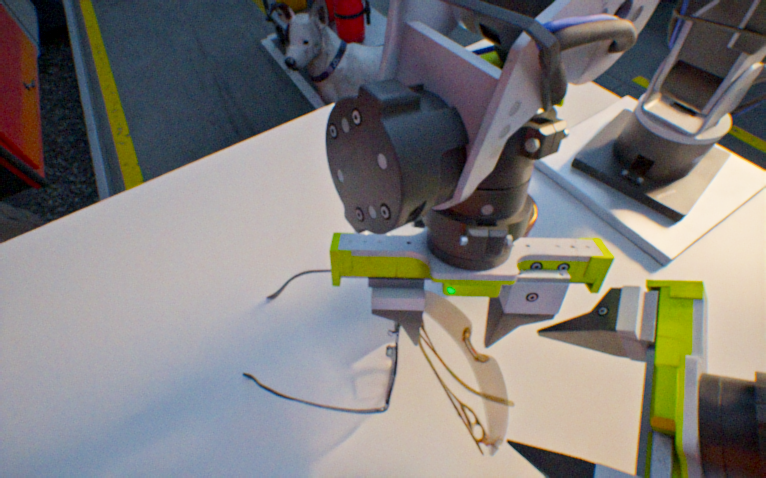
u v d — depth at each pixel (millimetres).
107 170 1769
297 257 463
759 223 456
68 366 398
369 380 373
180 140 1907
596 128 547
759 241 441
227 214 510
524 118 150
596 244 253
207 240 486
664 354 235
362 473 327
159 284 451
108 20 2765
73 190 2426
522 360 376
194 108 2062
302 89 2111
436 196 159
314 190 527
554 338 297
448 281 232
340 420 353
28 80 1735
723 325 386
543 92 141
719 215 446
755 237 445
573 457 218
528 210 218
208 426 356
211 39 2511
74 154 2637
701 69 366
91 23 2749
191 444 348
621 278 423
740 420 181
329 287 436
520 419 345
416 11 167
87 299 444
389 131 140
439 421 348
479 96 148
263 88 2140
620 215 454
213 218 507
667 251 421
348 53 1375
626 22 132
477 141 146
